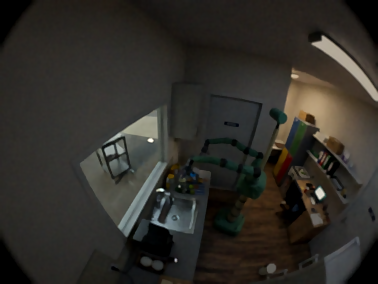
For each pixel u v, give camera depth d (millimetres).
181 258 885
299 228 1403
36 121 211
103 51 416
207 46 1577
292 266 1010
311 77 1500
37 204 197
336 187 1067
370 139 505
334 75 737
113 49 470
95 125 505
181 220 1425
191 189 1682
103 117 548
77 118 394
